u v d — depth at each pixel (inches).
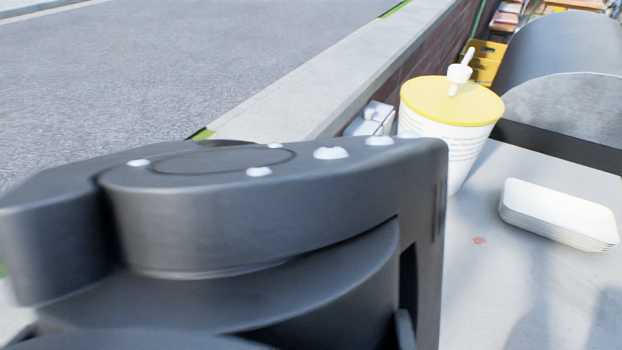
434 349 3.74
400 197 2.40
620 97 31.60
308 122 19.43
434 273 3.32
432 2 44.43
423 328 3.21
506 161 32.89
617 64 33.54
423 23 36.31
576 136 35.59
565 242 24.32
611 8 169.14
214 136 18.09
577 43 39.18
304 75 24.67
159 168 2.15
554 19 50.10
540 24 50.96
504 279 22.43
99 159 2.73
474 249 24.36
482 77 82.27
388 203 2.25
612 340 19.29
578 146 36.08
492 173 31.36
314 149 2.61
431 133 24.16
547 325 19.97
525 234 25.56
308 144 2.94
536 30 49.20
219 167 2.06
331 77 24.49
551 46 40.74
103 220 2.16
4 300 10.50
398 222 2.43
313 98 21.81
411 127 25.30
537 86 34.84
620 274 22.86
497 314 20.48
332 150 2.18
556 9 213.33
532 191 27.07
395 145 2.59
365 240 2.04
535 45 43.67
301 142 3.12
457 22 60.13
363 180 2.00
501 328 19.79
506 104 37.52
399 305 3.15
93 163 2.53
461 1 54.93
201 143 3.89
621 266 23.38
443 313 20.48
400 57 29.85
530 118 37.02
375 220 2.15
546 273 22.84
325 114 20.20
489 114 23.54
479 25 128.13
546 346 18.99
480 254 23.99
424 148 2.72
